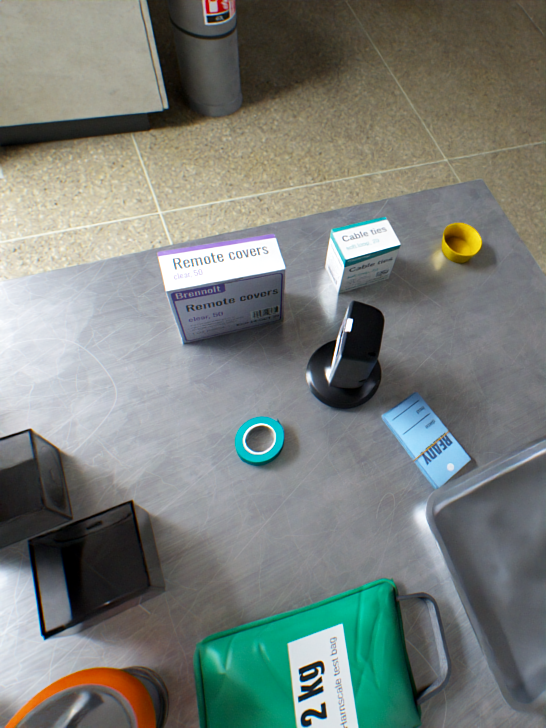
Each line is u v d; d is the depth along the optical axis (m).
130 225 1.606
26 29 1.355
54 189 1.589
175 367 0.602
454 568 0.548
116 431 0.550
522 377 0.741
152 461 0.546
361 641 0.479
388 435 0.638
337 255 0.669
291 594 0.525
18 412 0.532
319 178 1.935
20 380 0.547
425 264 0.791
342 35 2.415
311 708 0.435
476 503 0.626
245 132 1.938
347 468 0.604
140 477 0.536
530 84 2.691
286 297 0.691
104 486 0.522
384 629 0.497
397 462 0.625
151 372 0.591
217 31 1.665
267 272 0.559
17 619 0.454
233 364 0.624
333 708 0.442
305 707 0.434
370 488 0.600
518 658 0.556
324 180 1.938
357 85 2.268
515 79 2.672
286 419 0.611
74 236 1.534
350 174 1.993
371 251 0.663
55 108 1.565
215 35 1.672
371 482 0.604
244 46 2.173
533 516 0.640
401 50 2.497
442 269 0.796
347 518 0.577
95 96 1.593
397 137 2.179
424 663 0.530
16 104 1.500
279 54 2.215
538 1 3.183
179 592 0.498
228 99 1.905
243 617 0.503
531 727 0.530
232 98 1.919
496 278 0.820
